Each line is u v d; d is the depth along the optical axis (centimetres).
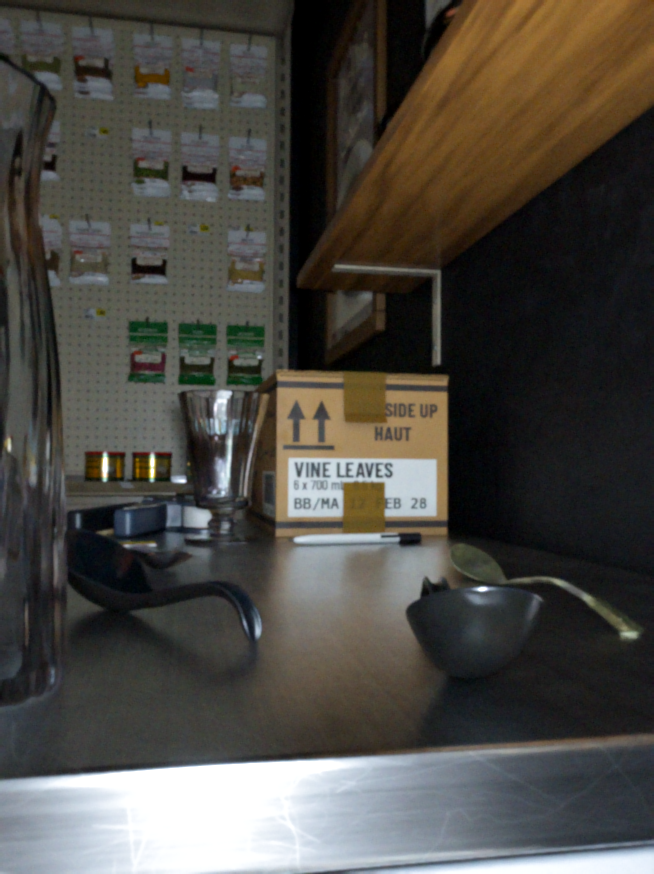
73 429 212.8
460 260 100.7
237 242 208.2
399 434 87.1
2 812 18.7
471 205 81.9
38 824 18.8
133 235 203.2
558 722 23.0
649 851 24.8
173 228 219.9
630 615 40.1
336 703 24.7
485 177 74.0
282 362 226.4
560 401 73.6
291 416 84.9
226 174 223.2
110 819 19.1
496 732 22.1
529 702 24.9
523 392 81.6
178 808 19.4
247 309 222.7
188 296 219.9
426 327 114.4
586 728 22.5
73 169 215.6
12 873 18.6
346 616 39.2
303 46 239.0
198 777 19.5
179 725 22.5
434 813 20.6
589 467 68.2
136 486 192.5
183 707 24.1
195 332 205.4
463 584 50.5
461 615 23.7
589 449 68.3
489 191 77.7
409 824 20.4
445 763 20.7
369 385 86.7
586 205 69.4
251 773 19.8
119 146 218.1
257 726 22.4
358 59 159.3
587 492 68.5
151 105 220.1
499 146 67.0
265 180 225.2
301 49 243.1
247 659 30.3
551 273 75.8
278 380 84.8
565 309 72.9
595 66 53.7
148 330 203.1
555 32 49.6
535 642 33.6
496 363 88.7
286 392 84.9
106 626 36.4
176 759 19.8
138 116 219.4
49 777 19.0
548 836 21.1
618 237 64.2
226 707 24.2
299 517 84.6
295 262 241.0
